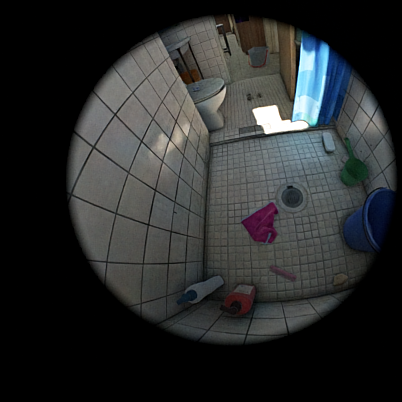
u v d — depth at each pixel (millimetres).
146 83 391
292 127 876
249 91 1509
